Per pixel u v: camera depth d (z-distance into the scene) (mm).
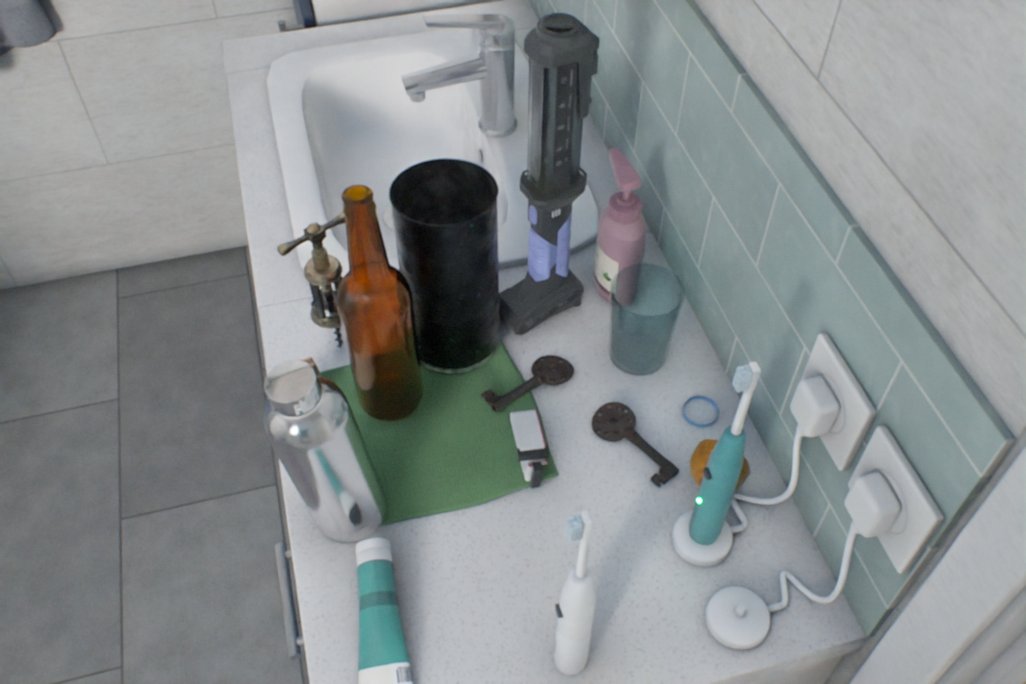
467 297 918
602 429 948
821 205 742
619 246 991
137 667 1650
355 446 780
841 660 892
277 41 1392
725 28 857
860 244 700
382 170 1385
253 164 1215
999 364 589
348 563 860
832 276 748
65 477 1894
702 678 794
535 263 989
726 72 855
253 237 1129
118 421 1982
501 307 1033
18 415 1990
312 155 1243
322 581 848
